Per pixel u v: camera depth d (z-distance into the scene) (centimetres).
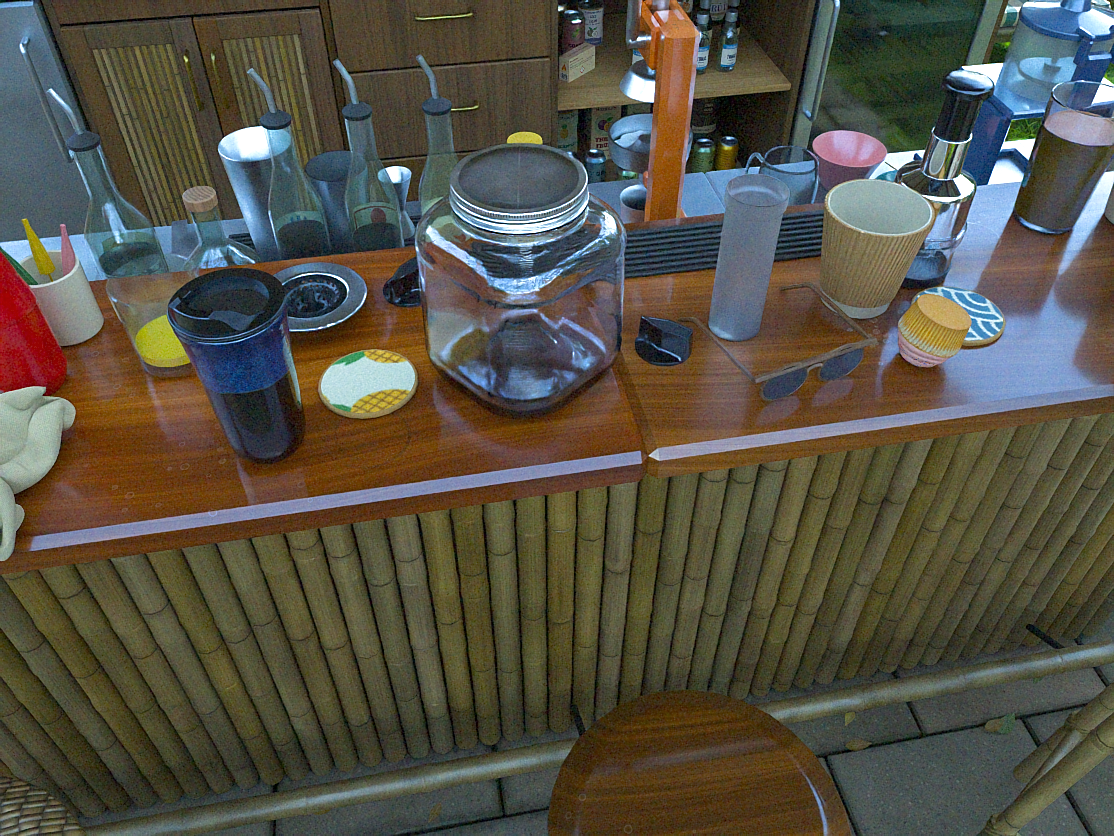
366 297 97.7
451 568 132.6
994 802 165.3
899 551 151.9
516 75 236.0
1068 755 122.6
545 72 236.9
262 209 120.6
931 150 90.9
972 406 86.4
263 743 156.8
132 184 236.8
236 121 230.5
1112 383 88.4
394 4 218.2
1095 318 95.4
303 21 217.0
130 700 139.6
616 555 137.5
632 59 254.4
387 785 145.1
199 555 119.7
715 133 315.8
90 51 212.8
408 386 87.2
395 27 221.9
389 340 92.7
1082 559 166.4
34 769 148.9
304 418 81.0
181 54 217.0
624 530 133.3
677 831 89.0
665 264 100.6
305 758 165.9
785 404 86.3
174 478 79.7
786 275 100.6
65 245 88.0
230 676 140.9
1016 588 168.4
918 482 141.0
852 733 174.4
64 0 206.3
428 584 140.5
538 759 148.1
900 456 136.2
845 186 92.9
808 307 96.6
